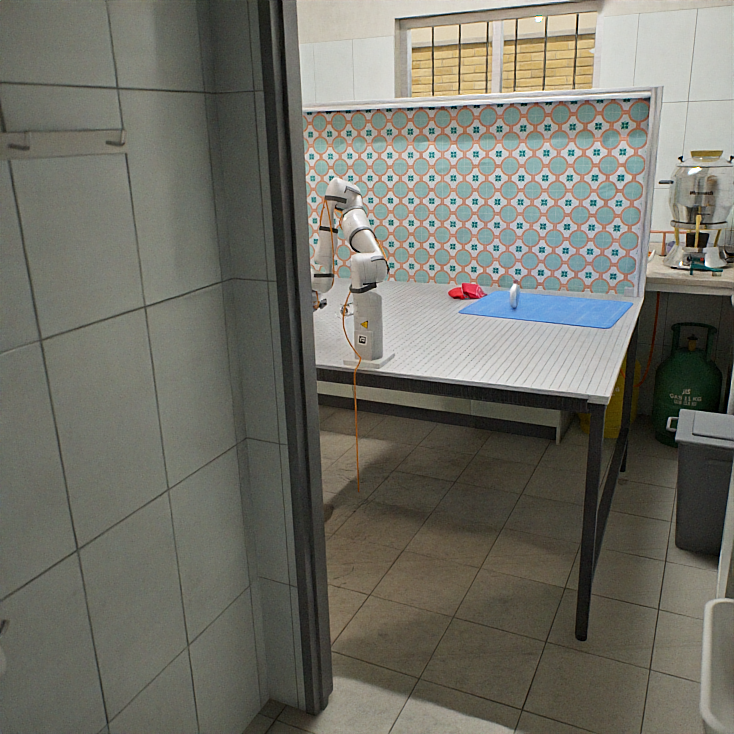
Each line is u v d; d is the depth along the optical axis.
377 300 2.234
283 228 1.574
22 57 1.120
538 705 1.999
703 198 3.148
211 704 1.787
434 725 1.943
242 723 1.930
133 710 1.524
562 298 3.082
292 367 1.672
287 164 1.556
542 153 3.092
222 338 1.665
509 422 3.750
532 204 3.172
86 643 1.379
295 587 1.880
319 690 1.988
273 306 1.651
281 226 1.574
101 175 1.288
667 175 3.565
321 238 2.504
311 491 1.796
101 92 1.268
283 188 1.554
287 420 1.724
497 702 2.017
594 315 2.794
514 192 3.189
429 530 2.885
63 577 1.309
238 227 1.628
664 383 3.490
